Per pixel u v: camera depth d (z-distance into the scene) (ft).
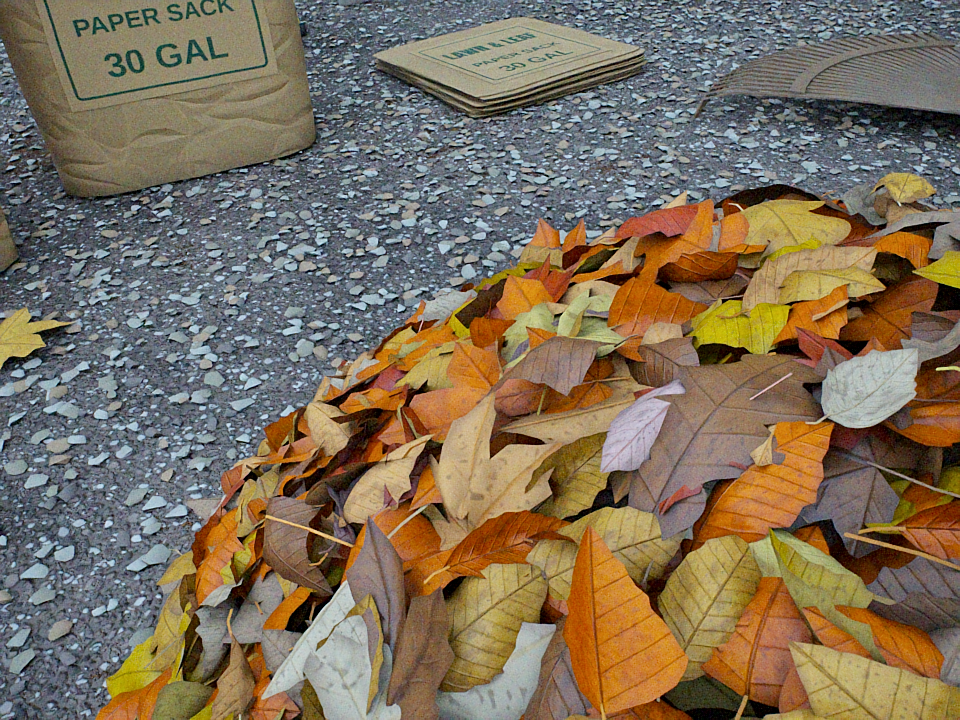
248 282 3.031
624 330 1.402
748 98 4.336
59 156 3.605
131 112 3.531
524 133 4.100
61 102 3.410
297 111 3.907
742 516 1.012
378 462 1.336
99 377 2.591
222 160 3.839
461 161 3.852
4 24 3.237
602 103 4.347
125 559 1.966
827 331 1.281
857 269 1.333
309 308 2.856
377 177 3.756
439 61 4.759
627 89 4.562
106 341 2.760
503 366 1.432
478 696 1.030
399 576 1.128
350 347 2.646
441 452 1.299
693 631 0.945
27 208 3.712
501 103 4.300
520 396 1.357
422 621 1.032
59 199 3.774
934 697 0.757
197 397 2.446
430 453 1.364
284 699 1.182
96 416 2.406
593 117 4.230
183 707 1.241
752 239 1.542
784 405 1.090
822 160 3.631
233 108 3.717
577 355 1.252
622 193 3.467
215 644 1.347
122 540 1.998
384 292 2.885
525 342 1.458
